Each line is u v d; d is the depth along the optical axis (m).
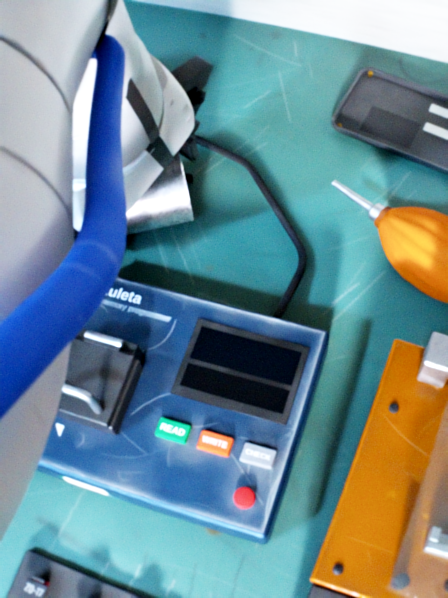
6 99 0.124
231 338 0.464
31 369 0.087
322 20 0.603
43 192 0.125
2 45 0.129
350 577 0.373
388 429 0.407
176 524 0.449
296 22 0.615
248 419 0.441
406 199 0.541
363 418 0.470
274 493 0.420
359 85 0.591
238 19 0.639
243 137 0.578
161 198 0.506
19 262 0.112
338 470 0.457
